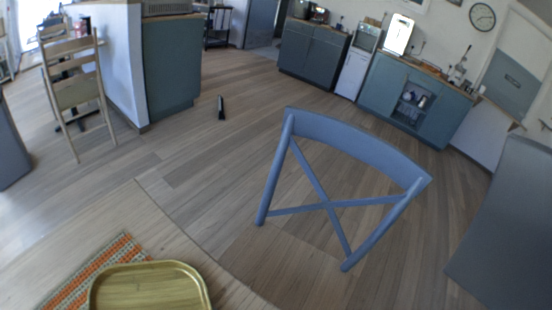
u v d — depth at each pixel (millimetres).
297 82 3153
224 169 1508
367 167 1864
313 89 3062
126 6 978
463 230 1440
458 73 2008
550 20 873
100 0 1219
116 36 1201
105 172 1228
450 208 1639
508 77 1744
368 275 1068
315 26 2665
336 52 2672
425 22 2186
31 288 168
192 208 1208
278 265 616
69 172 1127
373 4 2466
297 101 2616
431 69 2121
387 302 941
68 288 204
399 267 1126
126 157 1378
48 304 167
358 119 2604
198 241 1060
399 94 2427
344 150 534
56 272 214
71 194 1016
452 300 935
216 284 297
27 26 2577
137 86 1368
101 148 1377
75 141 1353
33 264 199
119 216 338
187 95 1898
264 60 3750
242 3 3574
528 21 1208
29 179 949
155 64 1442
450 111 2121
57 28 1279
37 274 191
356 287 1004
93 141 1408
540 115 1491
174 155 1506
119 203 358
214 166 1510
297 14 2772
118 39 1197
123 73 1348
